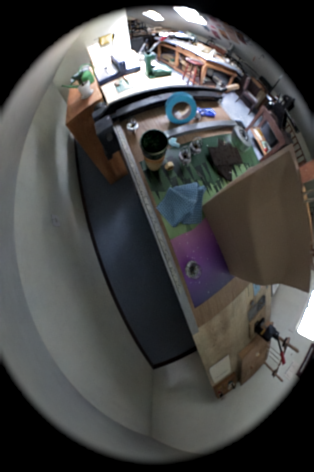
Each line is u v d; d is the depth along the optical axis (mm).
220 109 375
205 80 1250
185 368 932
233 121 350
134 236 1248
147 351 1183
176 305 1214
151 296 1219
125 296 1219
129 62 415
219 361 414
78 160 1296
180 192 334
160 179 353
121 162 1034
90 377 354
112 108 314
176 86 310
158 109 370
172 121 353
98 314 791
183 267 342
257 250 173
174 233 346
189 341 1188
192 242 345
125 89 444
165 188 352
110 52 509
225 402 299
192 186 321
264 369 293
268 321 406
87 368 384
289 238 102
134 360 889
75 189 1091
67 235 770
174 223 336
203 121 368
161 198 351
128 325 1169
